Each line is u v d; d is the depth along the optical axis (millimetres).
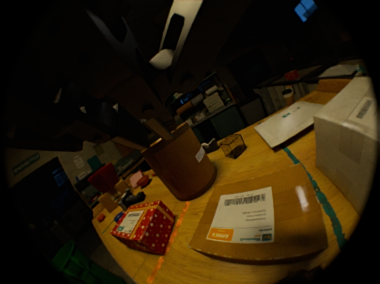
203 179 350
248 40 3114
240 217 124
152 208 269
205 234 127
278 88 1038
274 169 245
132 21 1021
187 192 341
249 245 77
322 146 109
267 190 134
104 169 610
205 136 2468
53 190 3068
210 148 623
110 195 595
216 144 623
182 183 334
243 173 323
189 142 351
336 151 70
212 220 147
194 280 88
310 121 225
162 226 235
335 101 80
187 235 214
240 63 6570
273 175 150
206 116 2305
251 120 2141
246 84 7338
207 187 354
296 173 116
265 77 8058
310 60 2125
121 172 2069
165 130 64
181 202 366
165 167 324
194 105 2501
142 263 150
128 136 57
